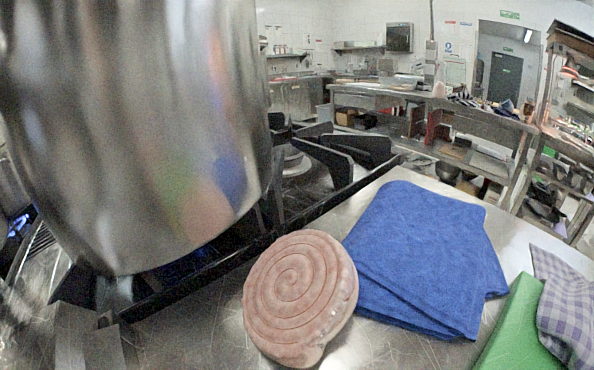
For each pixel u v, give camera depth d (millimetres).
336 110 2152
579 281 99
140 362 122
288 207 364
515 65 3515
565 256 150
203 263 266
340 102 1847
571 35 311
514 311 116
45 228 272
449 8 2116
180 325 163
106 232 116
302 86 3371
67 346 67
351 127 1959
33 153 67
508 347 92
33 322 60
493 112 951
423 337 141
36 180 76
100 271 130
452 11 2110
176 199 142
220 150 162
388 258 182
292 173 454
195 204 155
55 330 67
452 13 2130
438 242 192
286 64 3718
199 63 122
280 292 152
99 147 93
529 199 1011
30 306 111
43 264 184
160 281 197
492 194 1147
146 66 94
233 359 139
